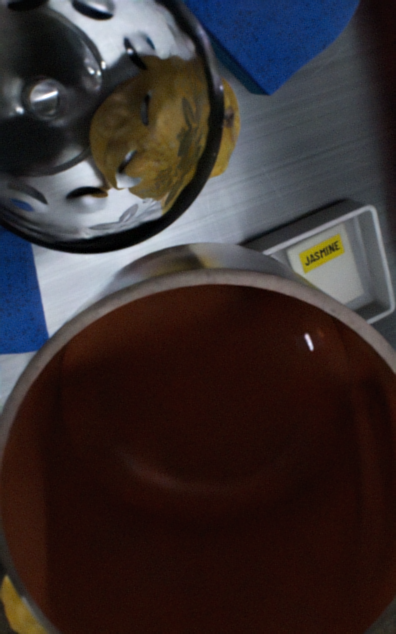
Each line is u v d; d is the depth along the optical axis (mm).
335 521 166
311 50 368
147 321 197
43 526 144
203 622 150
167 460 204
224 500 203
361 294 452
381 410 155
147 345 198
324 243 429
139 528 185
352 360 181
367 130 426
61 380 189
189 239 406
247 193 410
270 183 414
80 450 194
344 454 183
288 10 357
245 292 196
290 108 403
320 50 370
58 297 389
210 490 205
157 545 180
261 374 201
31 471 147
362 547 148
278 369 200
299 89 401
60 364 184
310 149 416
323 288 440
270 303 197
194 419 202
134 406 201
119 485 198
